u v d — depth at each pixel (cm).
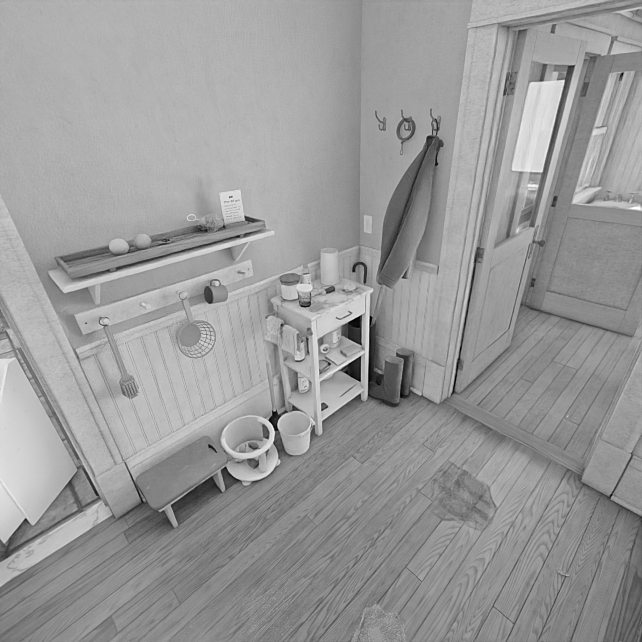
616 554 167.6
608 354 296.8
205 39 148.0
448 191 193.3
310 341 199.1
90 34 124.1
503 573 162.1
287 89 179.6
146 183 150.2
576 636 143.0
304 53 179.6
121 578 166.0
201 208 169.4
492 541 173.8
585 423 234.7
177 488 178.0
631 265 298.5
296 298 206.9
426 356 249.2
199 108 154.8
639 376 162.8
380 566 165.9
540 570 163.4
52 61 120.0
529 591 156.0
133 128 140.9
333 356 230.1
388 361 246.3
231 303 198.2
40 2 114.1
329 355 231.2
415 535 177.2
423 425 237.6
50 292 140.0
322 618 150.1
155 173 151.3
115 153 139.6
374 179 226.9
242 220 174.0
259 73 167.5
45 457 195.3
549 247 334.0
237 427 220.2
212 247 155.2
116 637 147.7
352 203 237.3
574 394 258.0
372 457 217.3
